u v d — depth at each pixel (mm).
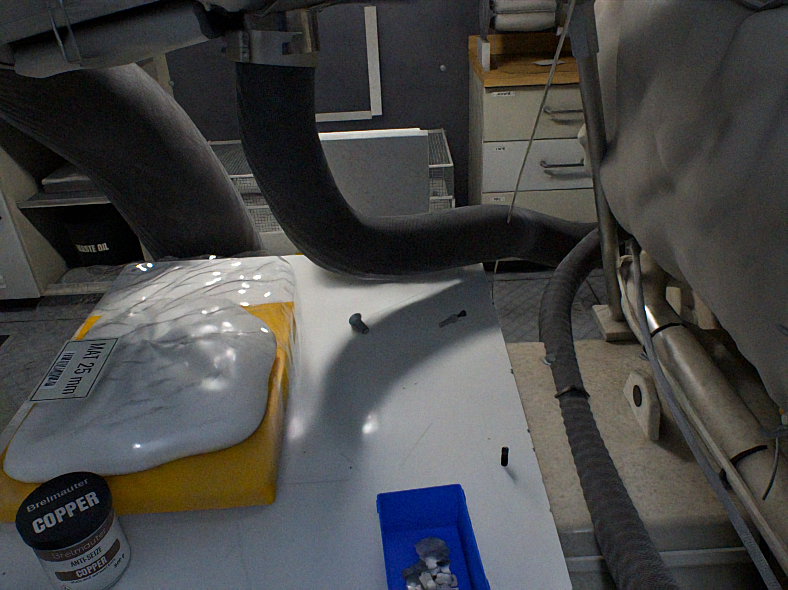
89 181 2547
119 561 612
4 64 851
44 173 2658
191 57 2690
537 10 2276
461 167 2959
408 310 1030
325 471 734
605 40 774
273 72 748
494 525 656
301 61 755
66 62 738
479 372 881
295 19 733
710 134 552
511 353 923
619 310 940
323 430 794
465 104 2810
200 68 2715
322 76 2740
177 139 1180
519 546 632
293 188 819
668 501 675
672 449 741
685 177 600
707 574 639
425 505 636
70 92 1032
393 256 951
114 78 1083
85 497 589
